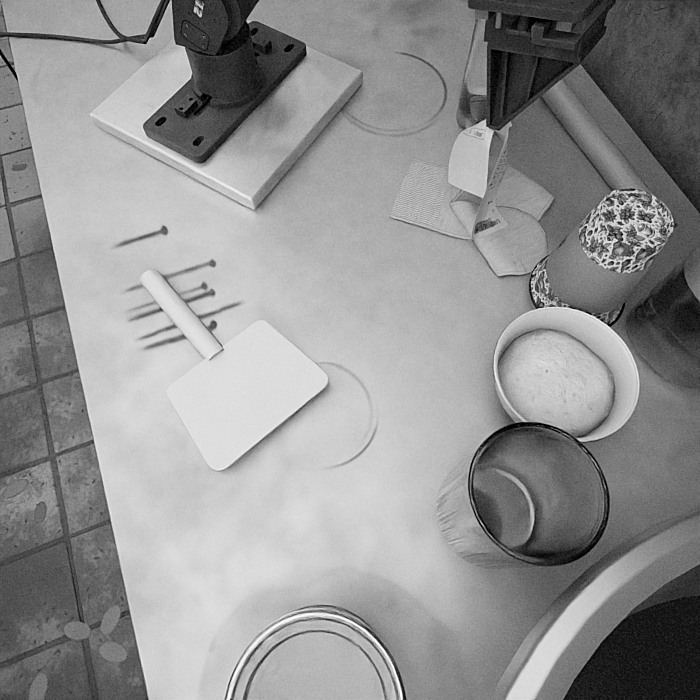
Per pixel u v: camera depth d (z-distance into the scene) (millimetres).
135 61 592
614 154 517
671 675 335
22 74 581
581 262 399
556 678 243
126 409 433
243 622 373
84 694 1064
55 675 1076
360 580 385
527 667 246
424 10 633
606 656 339
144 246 496
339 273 487
